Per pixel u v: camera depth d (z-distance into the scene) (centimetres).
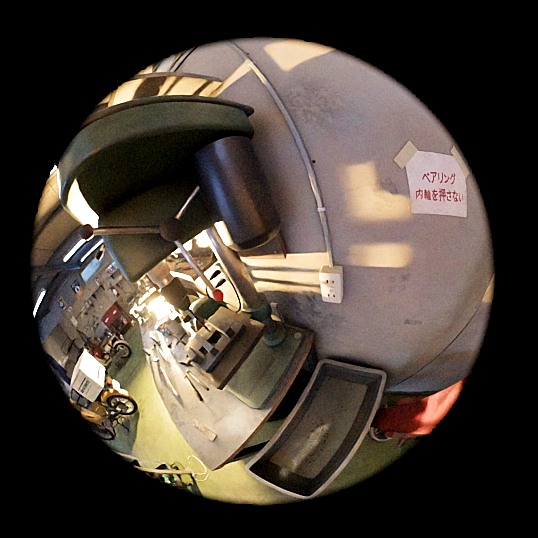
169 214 16.4
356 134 10.3
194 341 31.5
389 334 27.1
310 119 12.0
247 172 14.4
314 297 36.5
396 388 40.1
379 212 15.8
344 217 20.1
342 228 21.5
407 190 10.7
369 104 5.4
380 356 34.3
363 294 26.5
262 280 45.1
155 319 96.2
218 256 29.2
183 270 50.5
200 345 28.3
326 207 20.9
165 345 66.0
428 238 11.5
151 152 7.4
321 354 57.5
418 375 24.4
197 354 24.6
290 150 17.4
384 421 16.4
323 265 28.5
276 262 36.5
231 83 9.7
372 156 11.3
